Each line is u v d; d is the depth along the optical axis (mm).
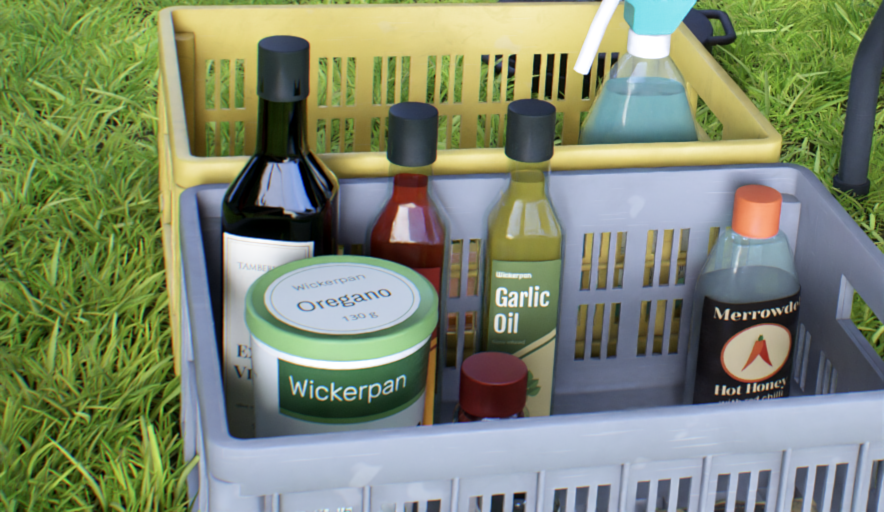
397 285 998
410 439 884
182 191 1158
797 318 1194
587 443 914
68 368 1189
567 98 1531
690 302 1246
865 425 960
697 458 945
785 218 1225
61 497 1065
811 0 2117
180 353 1146
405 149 1082
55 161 1496
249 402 1091
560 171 1191
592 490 933
